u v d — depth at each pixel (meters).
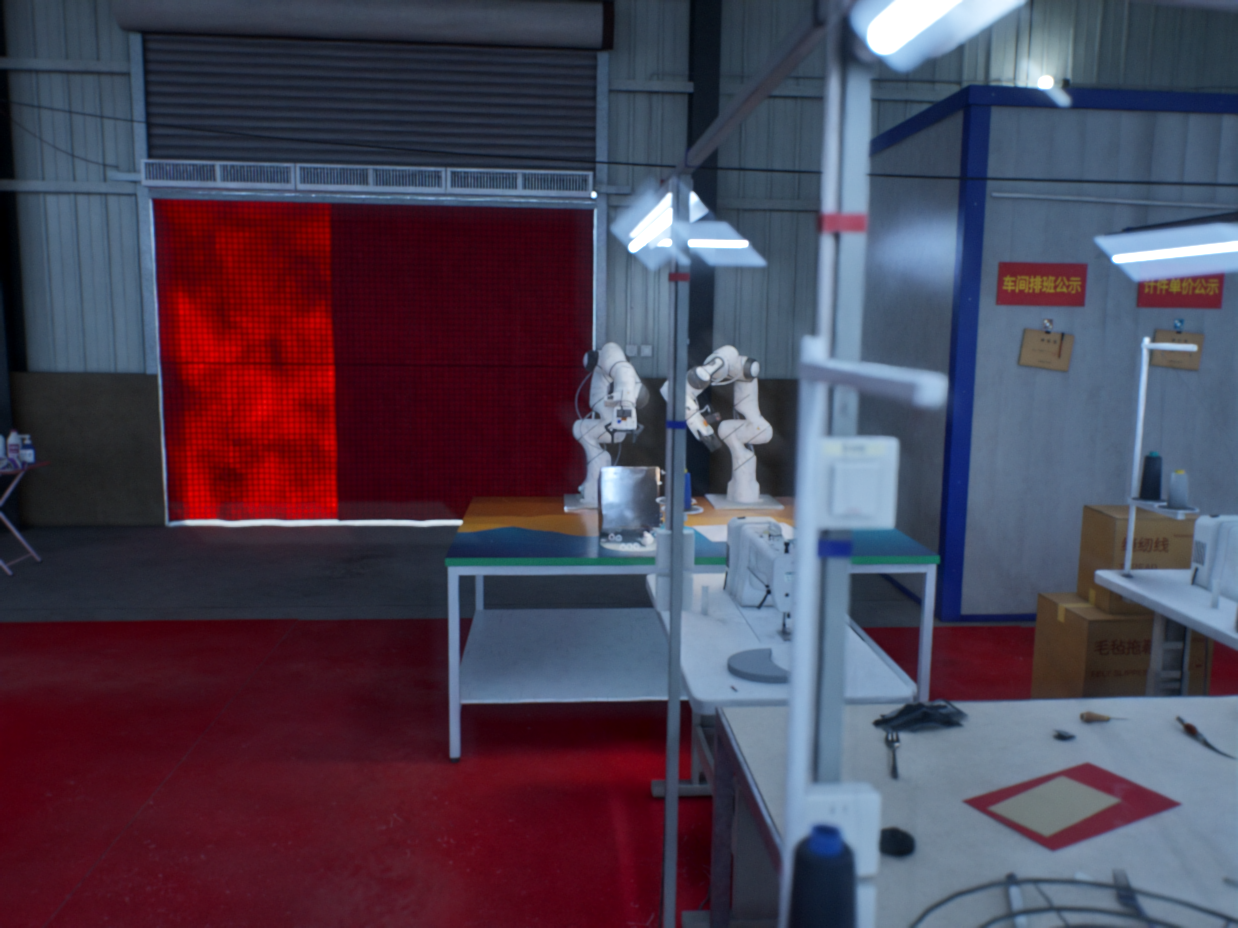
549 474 8.092
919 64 8.021
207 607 5.677
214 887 2.895
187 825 3.245
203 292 7.702
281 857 3.061
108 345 7.770
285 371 7.805
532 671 4.057
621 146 7.904
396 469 7.993
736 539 3.277
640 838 3.204
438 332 7.868
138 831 3.203
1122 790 1.909
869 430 6.857
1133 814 1.815
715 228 7.735
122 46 7.486
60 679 4.524
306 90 7.562
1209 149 5.362
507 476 8.047
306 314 7.778
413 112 7.662
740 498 4.740
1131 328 5.460
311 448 7.927
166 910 2.780
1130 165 5.336
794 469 8.245
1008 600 5.615
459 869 3.008
